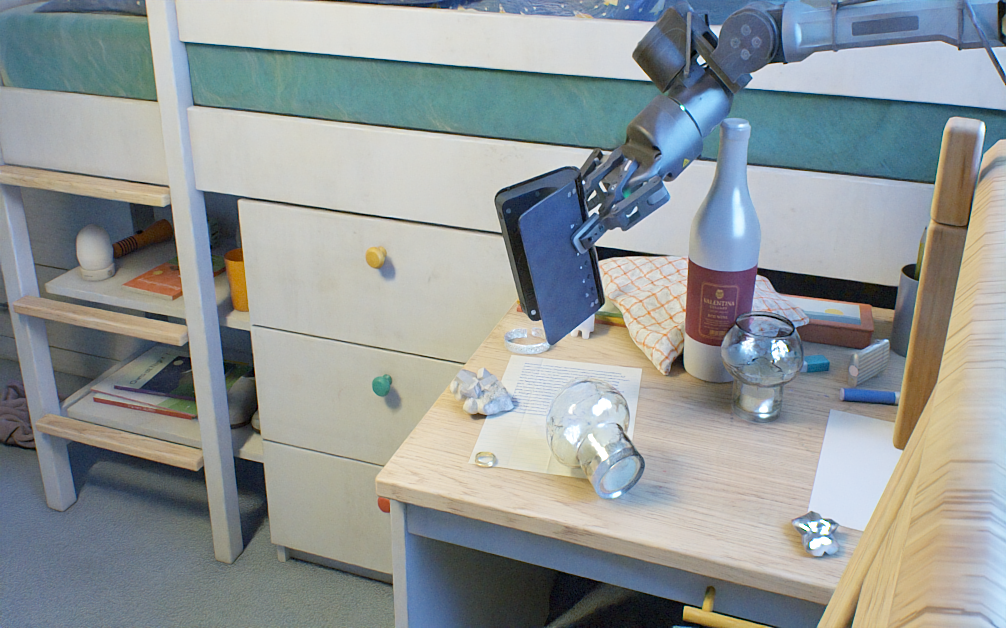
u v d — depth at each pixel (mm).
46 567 1902
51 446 2004
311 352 1695
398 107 1500
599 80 1367
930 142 1256
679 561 886
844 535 902
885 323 1305
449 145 1467
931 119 1242
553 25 1350
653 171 995
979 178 256
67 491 2064
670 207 1379
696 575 918
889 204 1275
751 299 1129
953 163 254
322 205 1584
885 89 1229
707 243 1095
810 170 1330
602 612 1799
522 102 1427
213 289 1742
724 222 1084
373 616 1787
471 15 1386
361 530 1795
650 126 1005
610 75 1345
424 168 1495
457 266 1534
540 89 1409
